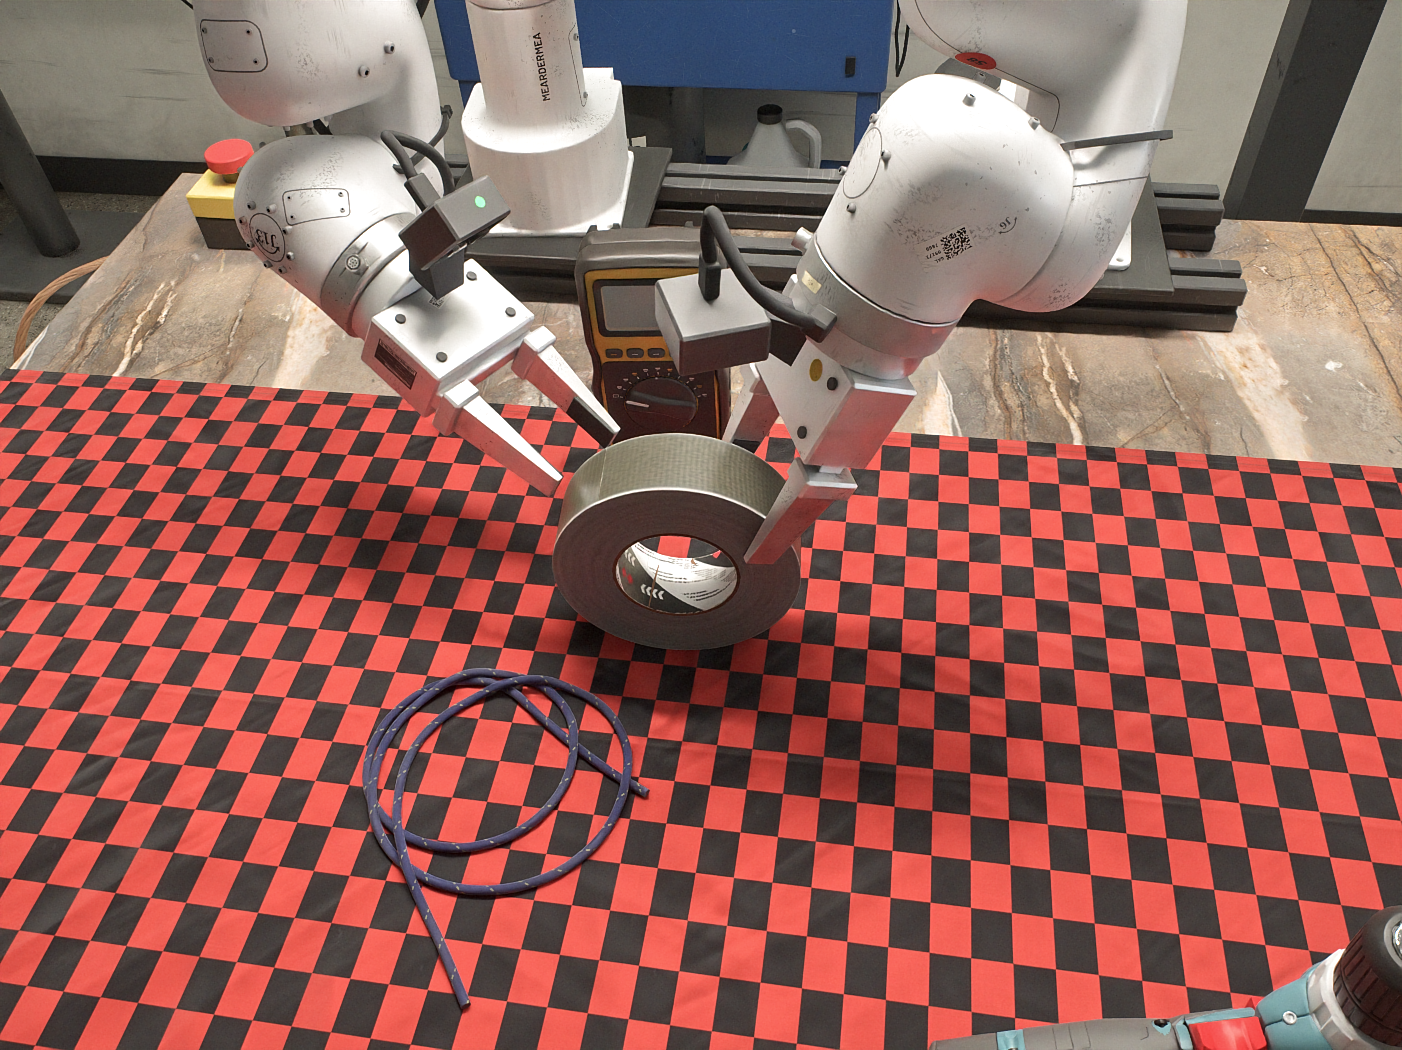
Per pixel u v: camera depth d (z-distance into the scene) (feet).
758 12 5.800
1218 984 1.756
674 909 1.876
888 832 1.953
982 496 2.487
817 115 7.935
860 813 1.980
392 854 1.947
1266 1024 1.403
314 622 2.326
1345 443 2.554
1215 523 2.404
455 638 2.282
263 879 1.944
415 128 2.129
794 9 5.761
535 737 2.115
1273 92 5.601
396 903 1.904
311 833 2.000
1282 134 5.655
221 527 2.523
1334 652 2.167
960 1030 1.726
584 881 1.916
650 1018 1.758
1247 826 1.932
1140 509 2.440
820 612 2.287
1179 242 3.067
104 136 8.980
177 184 3.562
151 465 2.673
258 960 1.848
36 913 1.920
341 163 2.068
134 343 3.006
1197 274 2.816
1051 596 2.289
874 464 2.570
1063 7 1.470
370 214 2.031
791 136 8.083
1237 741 2.045
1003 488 2.501
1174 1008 1.734
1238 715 2.081
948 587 2.317
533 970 1.817
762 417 1.995
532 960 1.828
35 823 2.037
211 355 2.956
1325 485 2.465
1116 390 2.709
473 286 2.133
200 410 2.802
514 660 2.238
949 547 2.390
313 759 2.103
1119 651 2.190
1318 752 2.022
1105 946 1.803
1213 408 2.652
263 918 1.896
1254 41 7.126
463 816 2.010
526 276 3.047
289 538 2.491
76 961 1.860
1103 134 1.532
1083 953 1.797
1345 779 1.984
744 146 7.589
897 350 1.632
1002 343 2.849
